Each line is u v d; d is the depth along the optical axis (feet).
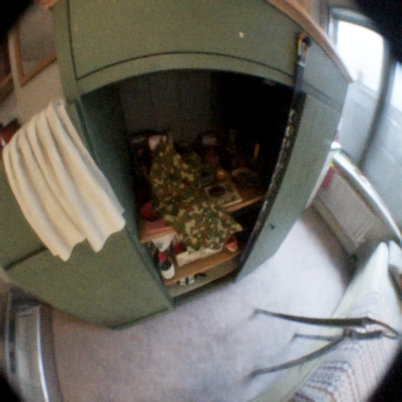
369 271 1.667
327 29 1.453
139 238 1.407
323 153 1.541
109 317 1.816
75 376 1.534
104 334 2.565
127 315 2.030
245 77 1.944
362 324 0.397
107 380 1.784
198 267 2.491
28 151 0.306
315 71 0.697
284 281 3.409
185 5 0.336
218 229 1.785
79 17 0.187
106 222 0.670
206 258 2.599
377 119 1.332
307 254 3.830
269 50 0.566
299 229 4.514
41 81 0.803
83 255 0.880
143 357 2.361
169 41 0.446
